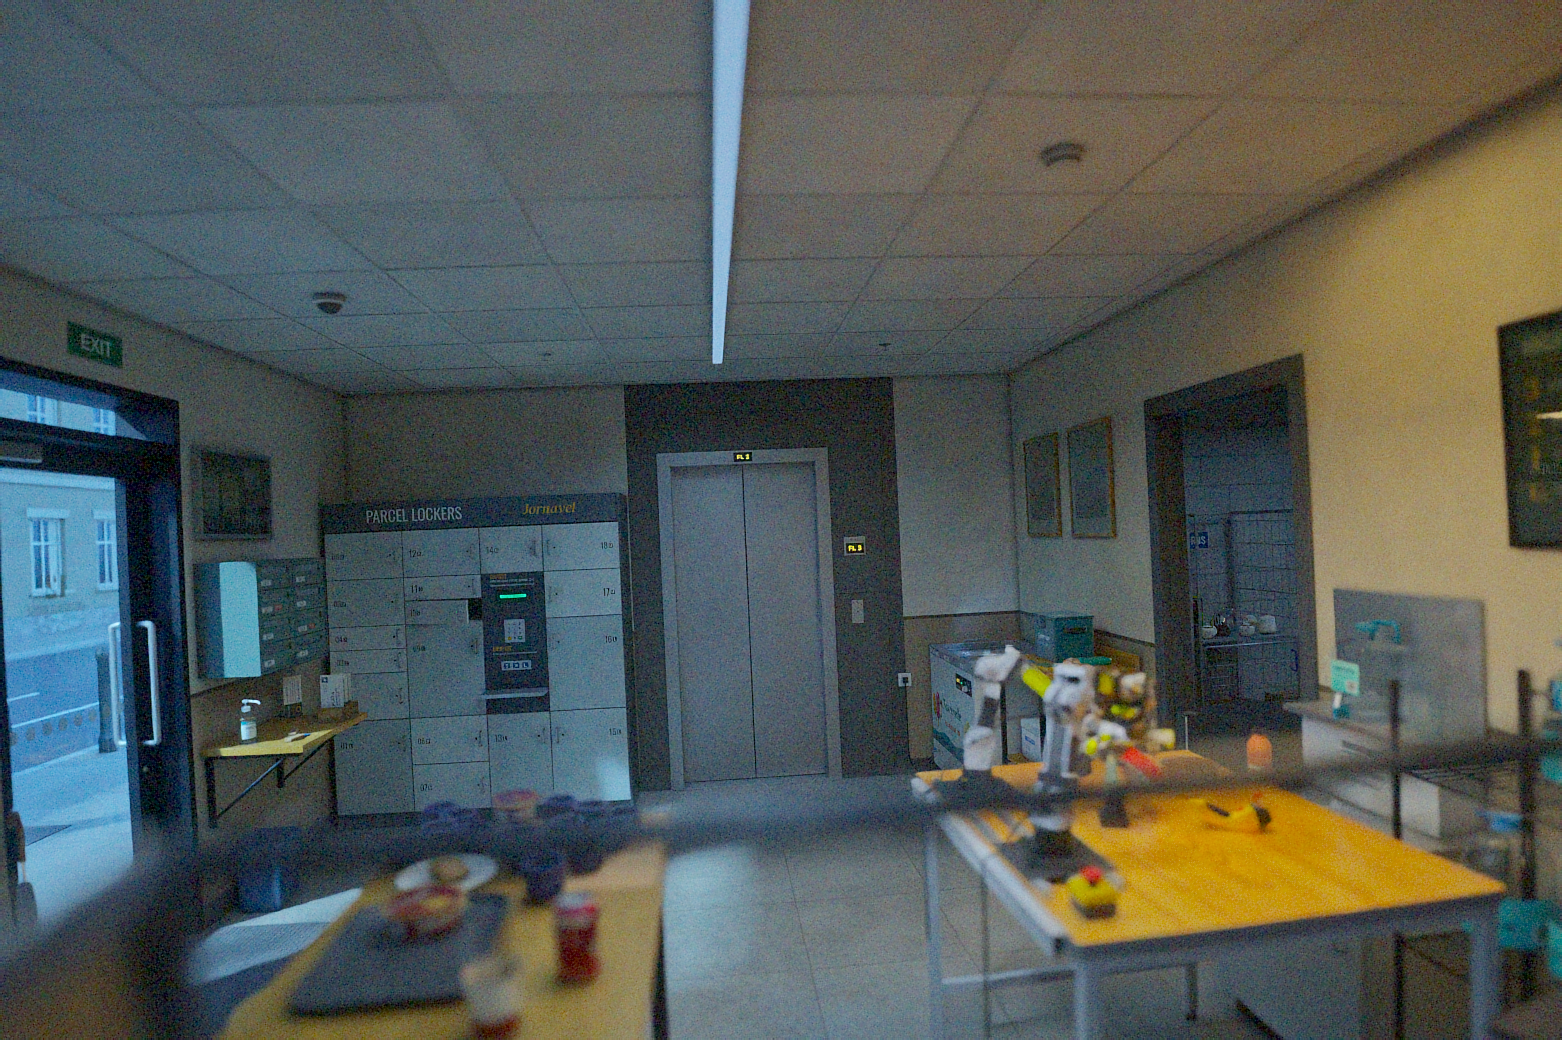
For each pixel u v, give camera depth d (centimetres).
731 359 491.2
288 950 345.6
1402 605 247.4
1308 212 281.0
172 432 363.5
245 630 375.3
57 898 32.7
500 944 144.6
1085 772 44.7
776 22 165.0
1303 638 292.5
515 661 502.4
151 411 362.9
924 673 570.1
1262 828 203.8
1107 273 347.9
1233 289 325.1
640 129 207.1
